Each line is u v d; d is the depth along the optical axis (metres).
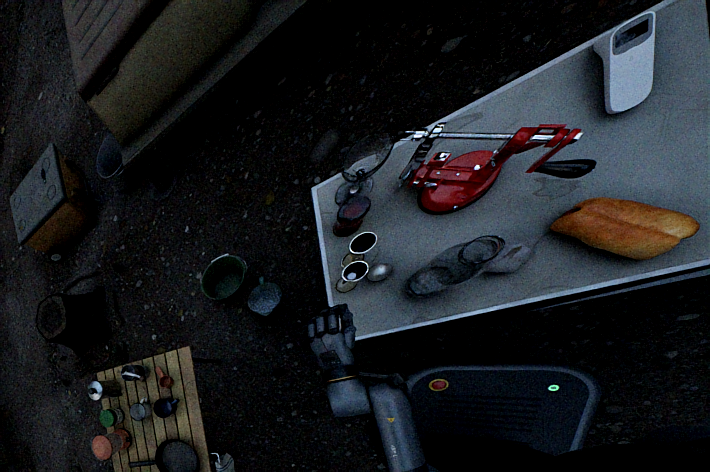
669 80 0.435
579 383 0.794
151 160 1.491
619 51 0.439
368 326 0.695
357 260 0.671
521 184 0.531
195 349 1.742
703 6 0.413
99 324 2.117
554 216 0.514
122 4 0.973
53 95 2.186
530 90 0.511
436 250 0.608
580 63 0.478
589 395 0.787
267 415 1.533
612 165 0.473
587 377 0.786
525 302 0.546
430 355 1.119
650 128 0.449
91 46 1.075
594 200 0.467
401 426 0.541
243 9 0.990
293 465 1.485
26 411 3.080
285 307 1.408
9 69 2.465
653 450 0.306
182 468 1.170
